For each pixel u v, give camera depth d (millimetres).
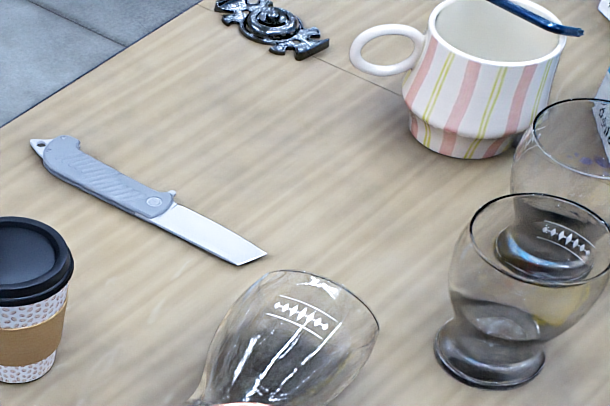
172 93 952
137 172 896
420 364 797
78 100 942
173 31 999
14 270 691
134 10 2438
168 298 823
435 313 825
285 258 850
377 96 960
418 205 887
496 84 849
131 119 931
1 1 2438
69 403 766
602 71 991
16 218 716
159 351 795
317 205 883
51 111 933
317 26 1011
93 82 956
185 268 840
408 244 863
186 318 813
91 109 936
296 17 1005
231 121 935
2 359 742
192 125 930
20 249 700
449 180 905
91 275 832
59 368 783
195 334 805
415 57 878
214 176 897
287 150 917
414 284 840
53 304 709
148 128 926
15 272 691
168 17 2429
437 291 837
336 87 965
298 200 885
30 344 730
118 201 866
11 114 2234
